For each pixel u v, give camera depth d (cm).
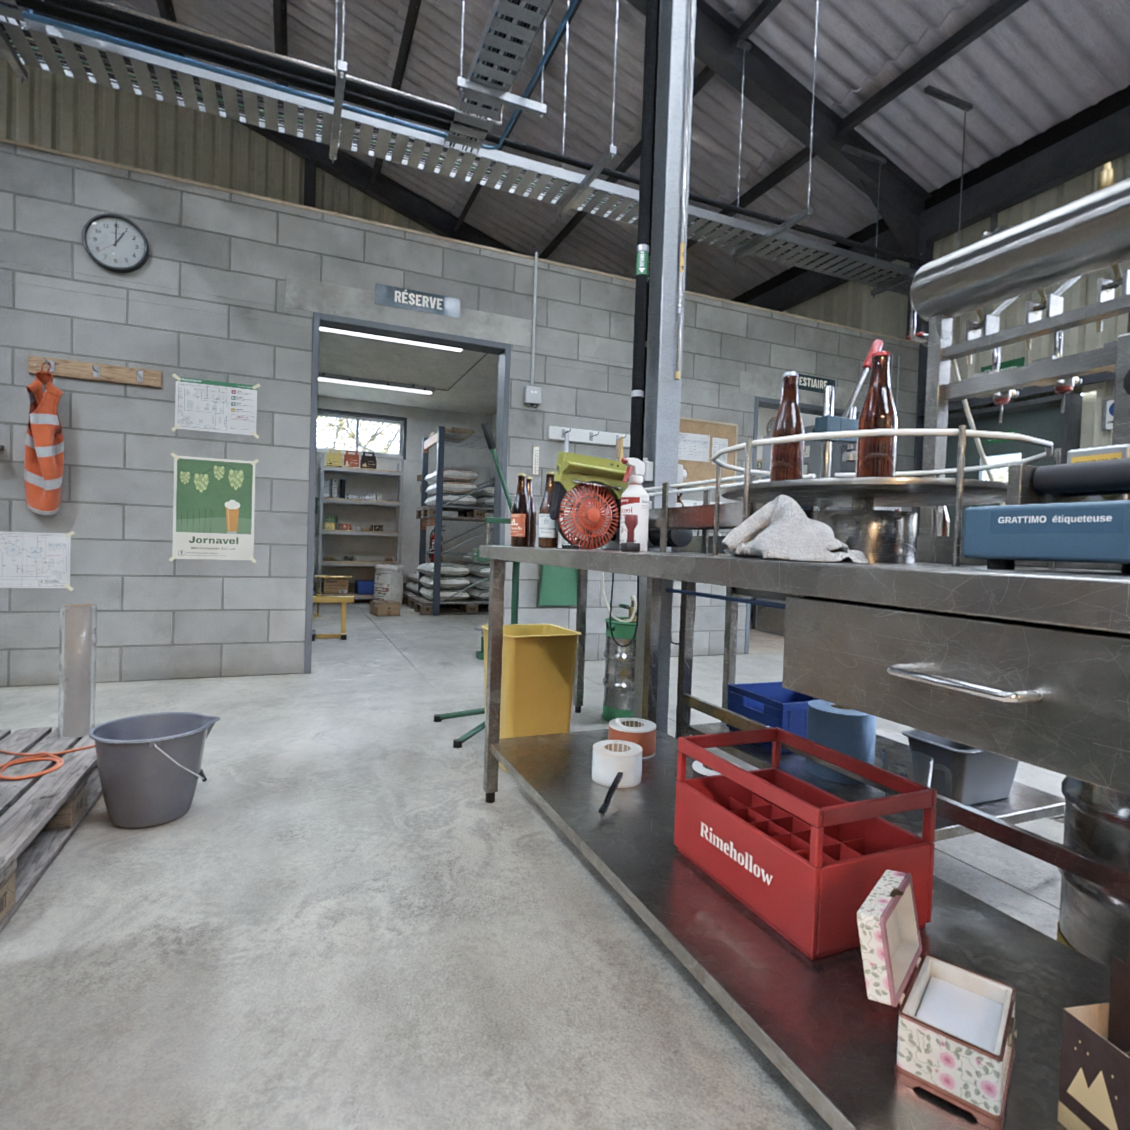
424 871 165.8
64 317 344.6
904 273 528.4
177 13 694.6
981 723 58.8
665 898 120.5
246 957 129.9
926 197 600.2
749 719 205.0
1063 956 107.2
